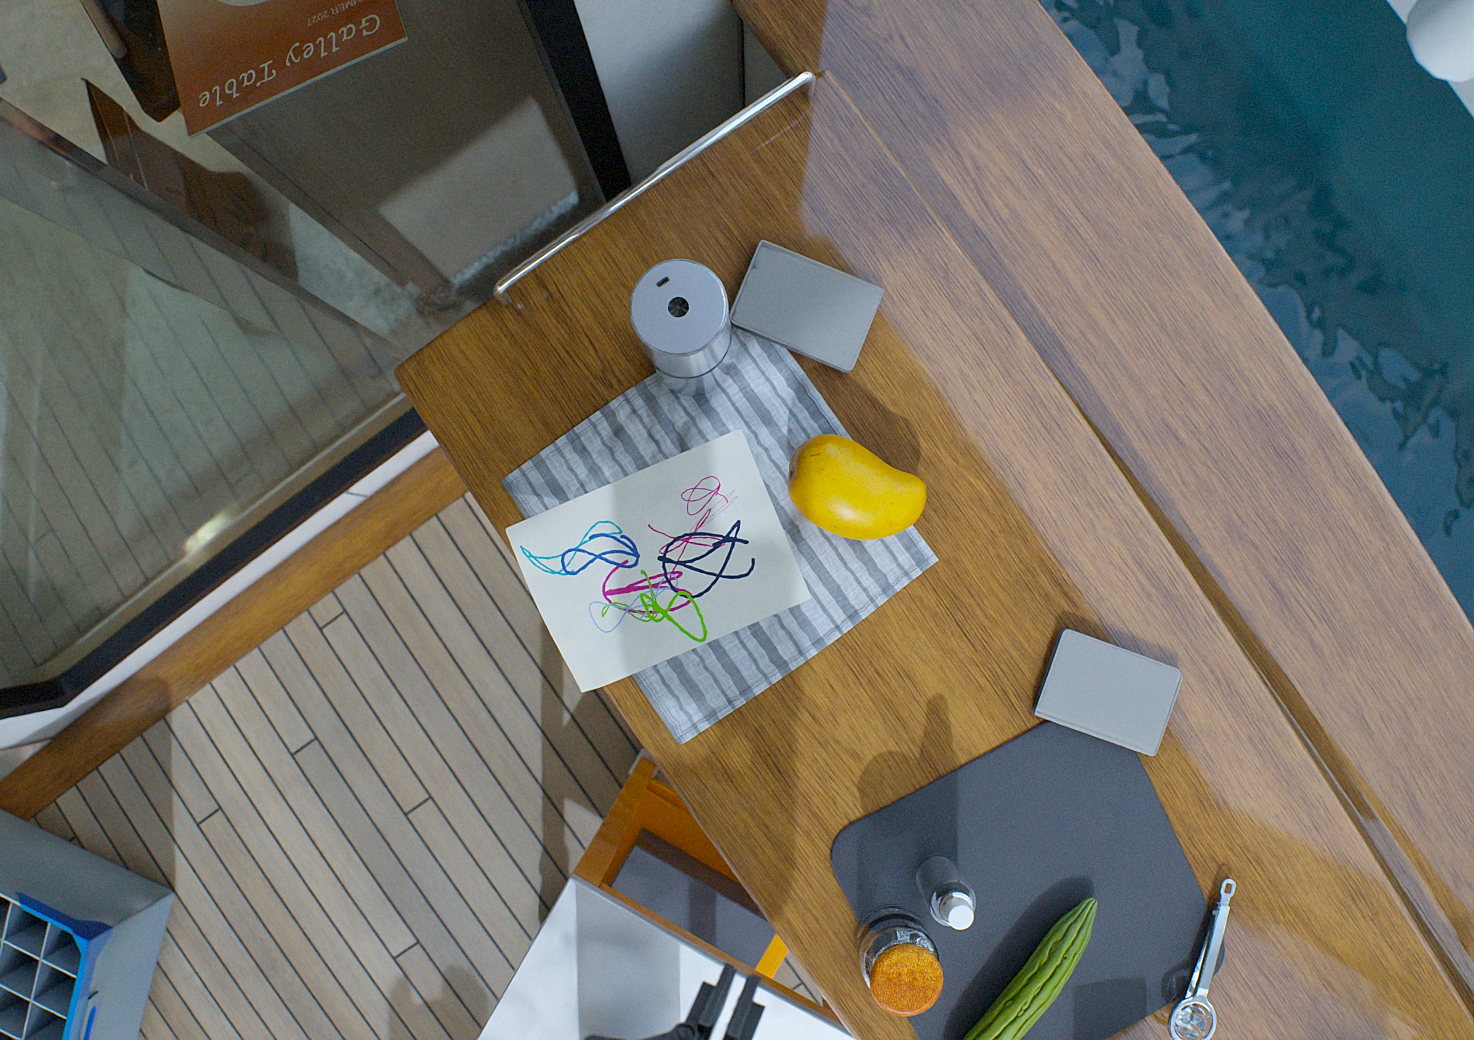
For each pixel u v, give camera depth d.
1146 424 0.981
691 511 0.916
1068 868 0.896
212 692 1.763
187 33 0.921
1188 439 0.980
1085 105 0.999
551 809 1.750
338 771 1.755
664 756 0.905
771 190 0.934
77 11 1.838
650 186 0.893
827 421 0.921
